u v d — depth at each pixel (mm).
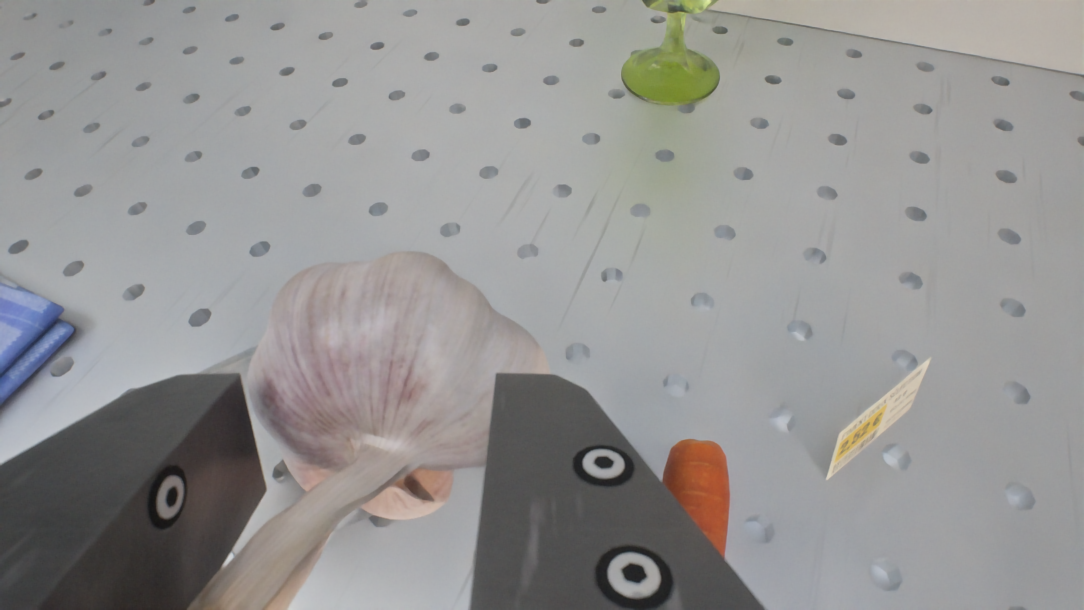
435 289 105
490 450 80
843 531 244
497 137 401
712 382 287
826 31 459
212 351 310
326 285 103
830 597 230
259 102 437
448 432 102
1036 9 395
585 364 296
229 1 531
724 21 473
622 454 80
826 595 230
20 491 71
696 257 333
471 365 102
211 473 88
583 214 356
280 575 81
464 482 264
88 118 437
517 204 363
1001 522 243
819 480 257
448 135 404
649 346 300
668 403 282
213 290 334
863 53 440
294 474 114
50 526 66
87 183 394
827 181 363
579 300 319
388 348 99
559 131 402
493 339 108
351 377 98
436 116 417
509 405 90
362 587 240
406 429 101
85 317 327
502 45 466
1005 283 313
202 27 506
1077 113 391
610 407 282
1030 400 274
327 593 239
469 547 247
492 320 111
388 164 390
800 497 253
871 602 228
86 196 386
